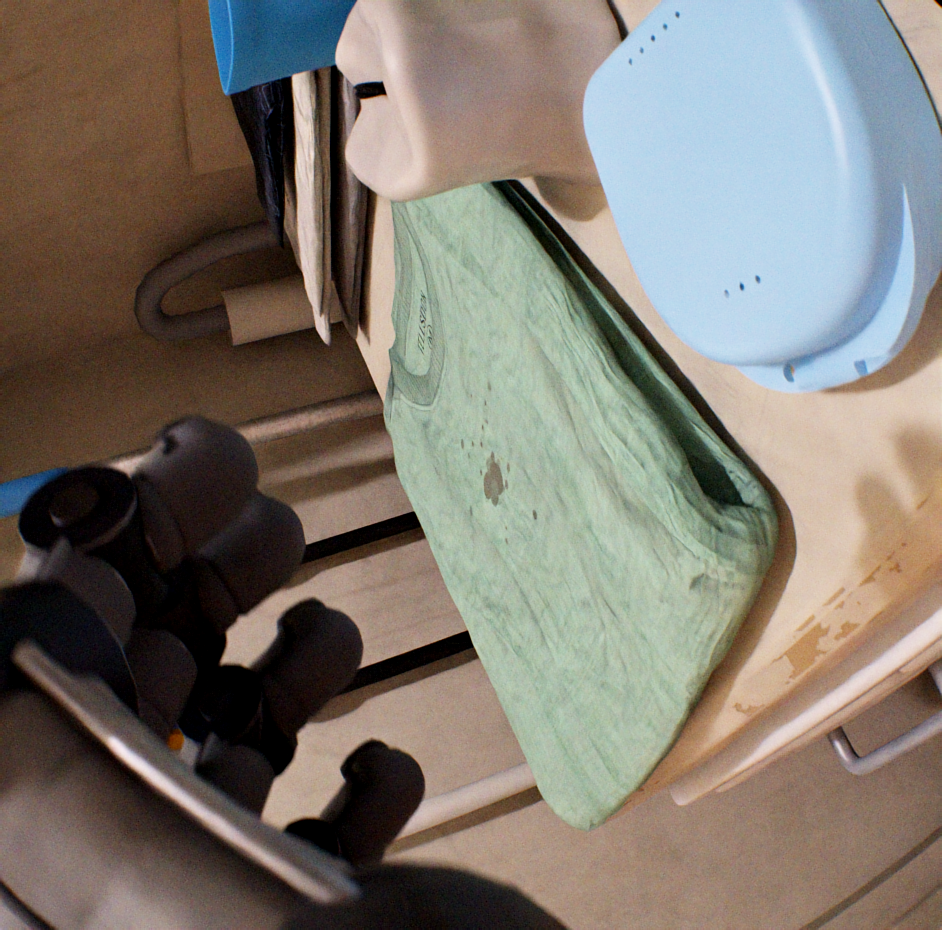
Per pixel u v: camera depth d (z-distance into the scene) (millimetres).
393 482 842
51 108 634
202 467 90
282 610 749
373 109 243
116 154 711
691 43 150
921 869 609
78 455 814
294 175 519
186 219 814
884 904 590
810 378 168
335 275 589
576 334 253
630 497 240
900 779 713
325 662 116
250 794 104
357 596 767
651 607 248
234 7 266
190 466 90
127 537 82
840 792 702
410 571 788
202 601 103
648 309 254
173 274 766
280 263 920
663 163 173
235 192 813
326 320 574
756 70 136
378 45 203
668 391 239
